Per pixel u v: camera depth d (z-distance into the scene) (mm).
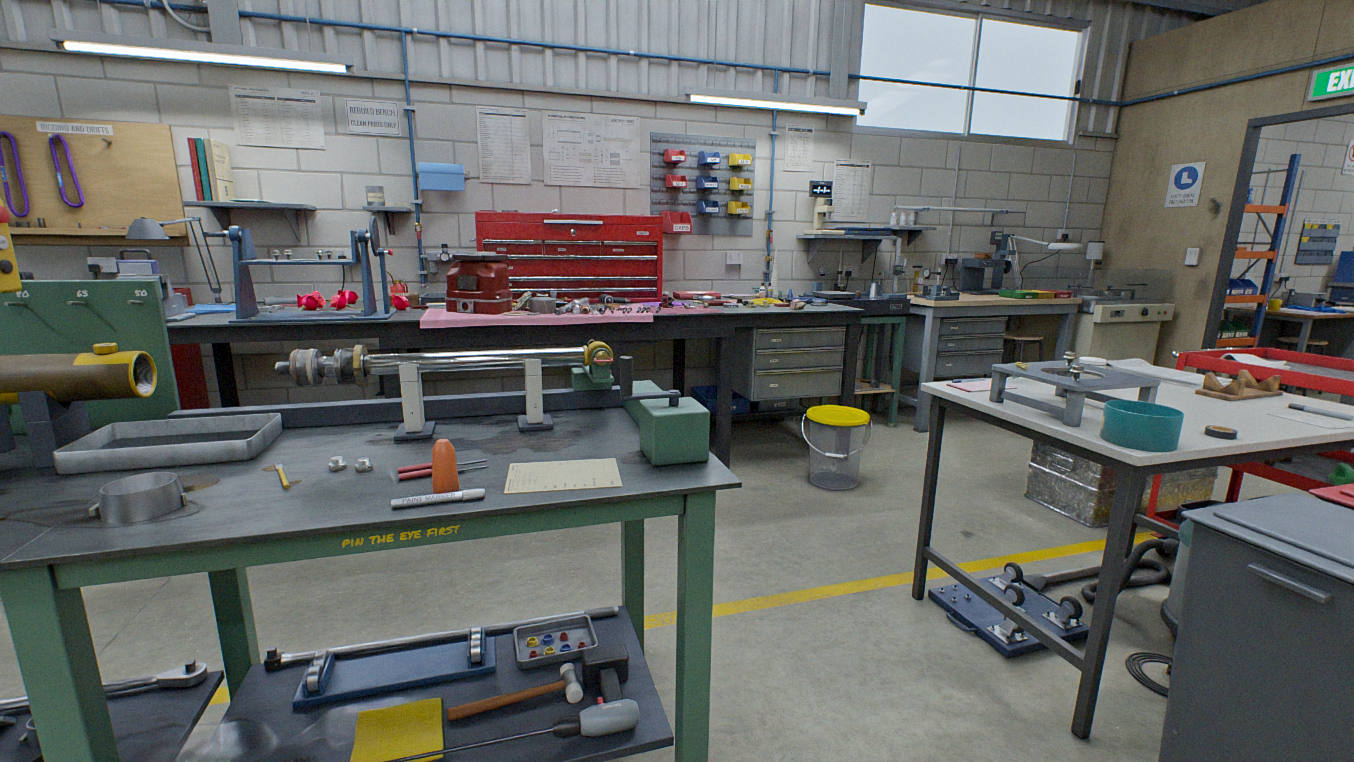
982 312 4103
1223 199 4177
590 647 1590
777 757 1532
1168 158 4499
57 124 2971
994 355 4251
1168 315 4431
